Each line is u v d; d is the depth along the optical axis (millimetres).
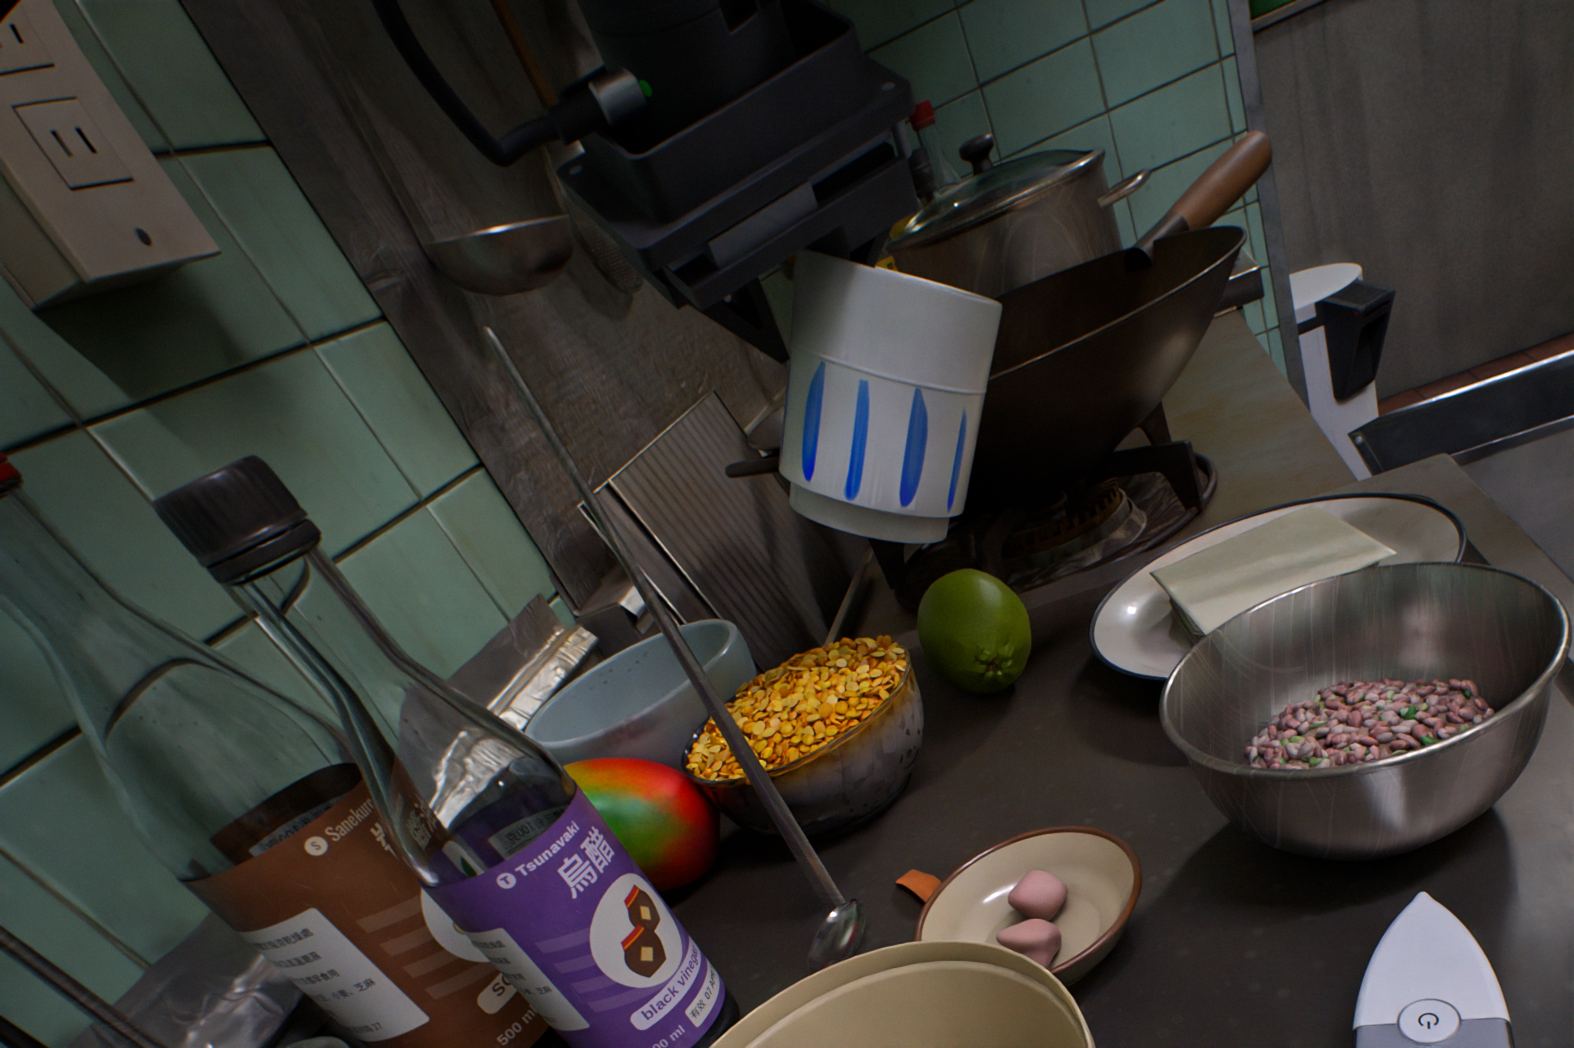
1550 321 2895
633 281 829
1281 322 1467
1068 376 563
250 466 254
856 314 355
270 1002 384
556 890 318
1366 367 1856
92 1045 336
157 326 418
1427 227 2754
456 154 642
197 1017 370
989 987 275
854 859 458
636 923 343
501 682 569
